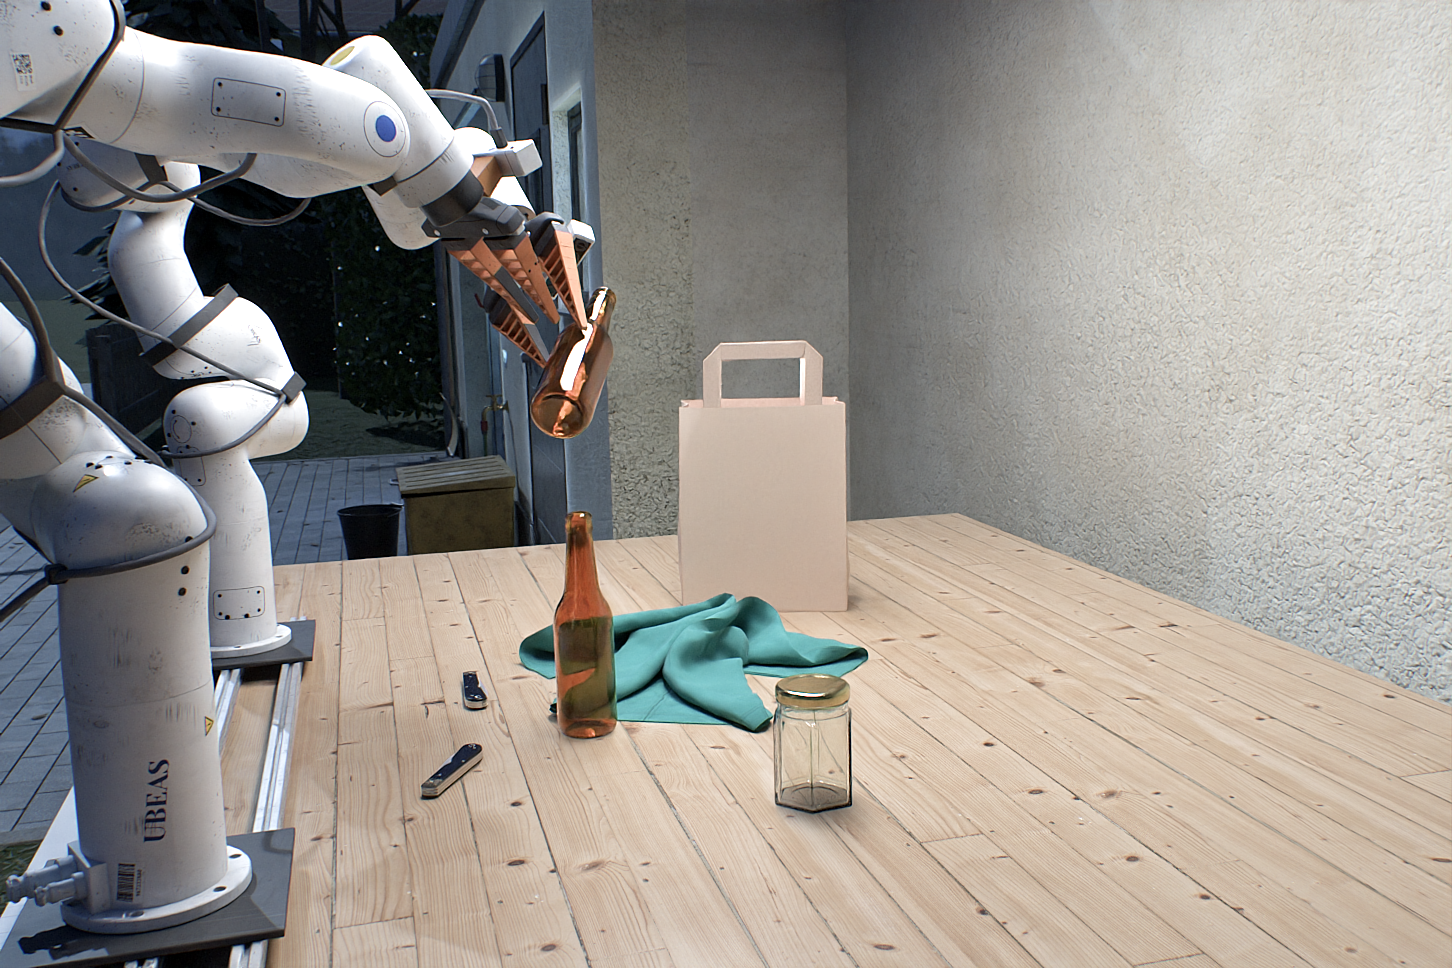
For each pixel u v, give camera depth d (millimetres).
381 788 1247
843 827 1134
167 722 935
